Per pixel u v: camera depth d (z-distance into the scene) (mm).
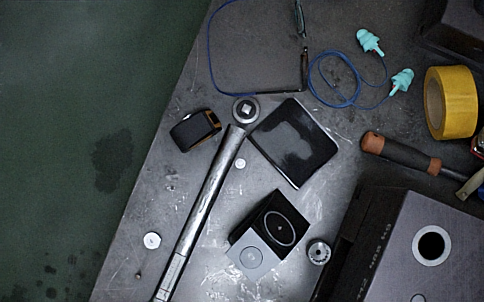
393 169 1071
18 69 1792
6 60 1793
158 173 1067
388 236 750
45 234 1778
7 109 1788
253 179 1068
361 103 1074
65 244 1778
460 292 746
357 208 988
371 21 1078
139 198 1066
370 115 1073
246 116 1047
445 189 1070
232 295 1062
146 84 1794
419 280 747
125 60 1795
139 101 1792
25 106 1789
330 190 1069
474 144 981
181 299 1061
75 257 1776
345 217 1053
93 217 1781
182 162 1068
